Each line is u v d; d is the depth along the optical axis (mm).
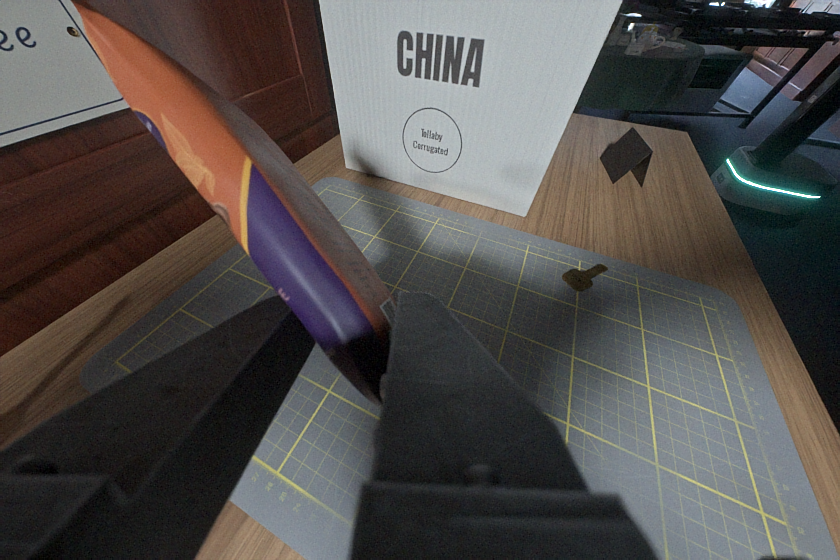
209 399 60
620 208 333
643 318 227
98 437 53
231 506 148
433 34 235
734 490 154
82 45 196
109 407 59
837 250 1603
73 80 198
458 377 63
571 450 165
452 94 260
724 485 155
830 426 179
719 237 301
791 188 1666
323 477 154
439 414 54
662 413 180
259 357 77
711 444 168
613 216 322
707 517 146
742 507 149
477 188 318
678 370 199
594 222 314
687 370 199
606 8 184
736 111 3096
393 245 279
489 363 68
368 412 177
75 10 188
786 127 1632
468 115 267
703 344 213
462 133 282
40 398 181
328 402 180
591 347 209
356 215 310
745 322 226
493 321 223
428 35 237
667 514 147
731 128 2771
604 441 168
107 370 191
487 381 62
